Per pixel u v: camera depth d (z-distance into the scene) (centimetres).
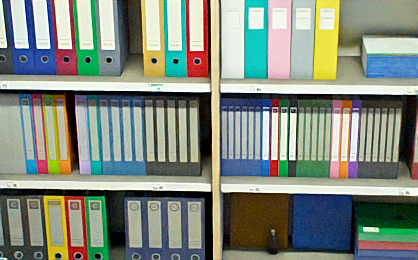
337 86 332.0
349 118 344.0
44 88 338.6
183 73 340.1
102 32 335.7
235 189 350.4
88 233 364.0
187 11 330.9
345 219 379.4
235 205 380.6
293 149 350.1
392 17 353.4
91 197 357.7
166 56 337.9
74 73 342.5
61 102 346.6
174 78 339.6
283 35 331.8
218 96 336.4
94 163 355.9
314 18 328.7
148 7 331.1
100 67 341.0
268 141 349.4
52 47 339.0
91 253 367.5
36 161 357.0
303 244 383.0
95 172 357.3
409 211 375.9
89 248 366.6
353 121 344.3
